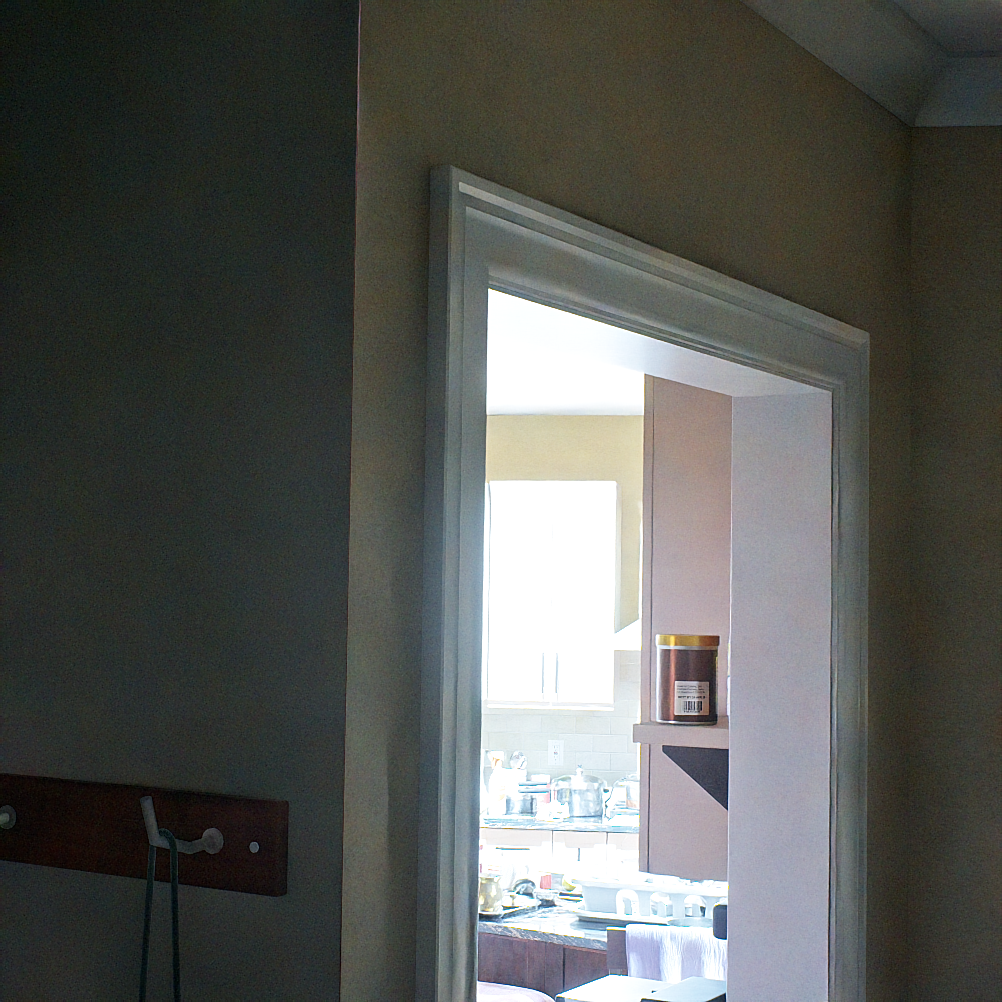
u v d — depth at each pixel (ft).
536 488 25.397
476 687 5.251
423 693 5.074
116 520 5.245
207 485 5.066
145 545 5.178
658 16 6.484
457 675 5.136
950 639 8.818
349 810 4.774
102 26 5.390
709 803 9.429
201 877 4.933
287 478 4.914
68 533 5.346
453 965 5.121
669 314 6.431
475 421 5.276
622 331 6.240
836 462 7.935
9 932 5.386
